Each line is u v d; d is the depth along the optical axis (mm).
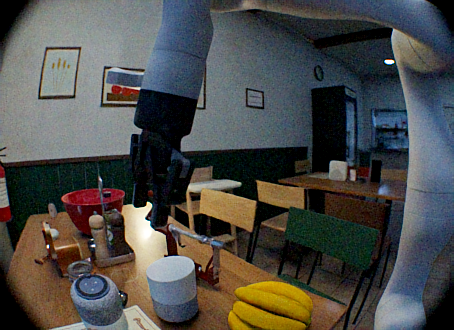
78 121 1536
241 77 2584
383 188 1532
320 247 899
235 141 2591
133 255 627
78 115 1531
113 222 602
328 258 1932
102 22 1525
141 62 1830
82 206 682
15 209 1174
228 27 2405
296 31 3188
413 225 210
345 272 1639
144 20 1777
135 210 1137
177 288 360
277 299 354
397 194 1317
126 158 1814
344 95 3099
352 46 3497
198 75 255
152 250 712
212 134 2388
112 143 1744
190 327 369
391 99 4728
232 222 1287
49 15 1177
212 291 506
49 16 1180
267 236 2571
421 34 154
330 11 200
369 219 1059
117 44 1659
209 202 1440
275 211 3128
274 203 1649
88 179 1615
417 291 229
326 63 3933
